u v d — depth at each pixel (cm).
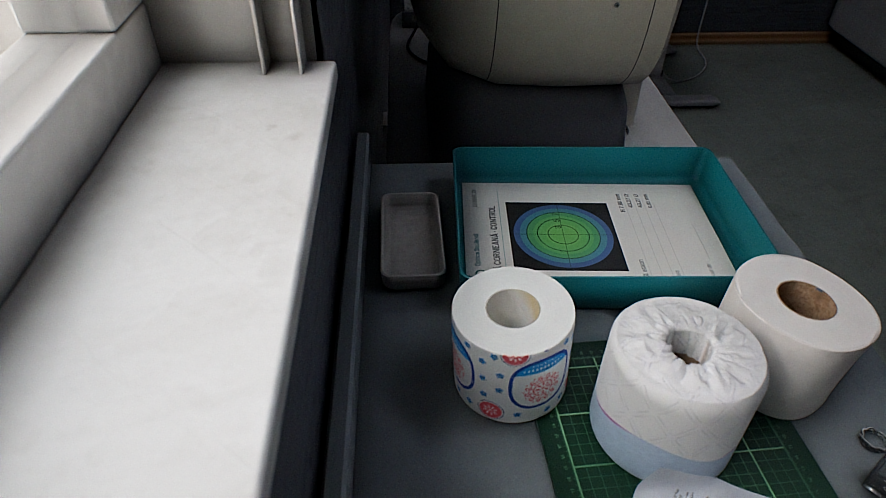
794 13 328.0
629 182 83.2
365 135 82.8
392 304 66.2
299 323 41.2
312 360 46.1
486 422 55.2
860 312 53.1
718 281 62.7
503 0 80.7
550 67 88.7
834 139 260.6
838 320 52.2
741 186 83.2
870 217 220.2
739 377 45.7
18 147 34.9
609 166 82.5
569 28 83.2
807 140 259.9
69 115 40.1
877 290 192.2
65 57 43.7
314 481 45.7
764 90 294.3
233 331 31.4
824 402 57.1
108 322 31.8
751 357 47.1
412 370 59.5
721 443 46.4
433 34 91.7
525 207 78.5
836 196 229.7
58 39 46.1
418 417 55.6
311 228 39.4
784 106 282.4
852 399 57.3
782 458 52.4
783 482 50.7
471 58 89.5
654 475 48.7
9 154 34.2
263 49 52.8
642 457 48.9
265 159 43.5
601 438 52.2
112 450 26.3
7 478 25.3
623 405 47.9
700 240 73.8
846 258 203.4
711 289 63.5
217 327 31.6
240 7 53.0
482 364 51.0
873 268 199.8
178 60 55.7
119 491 24.9
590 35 84.0
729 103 284.2
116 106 46.6
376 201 80.1
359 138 82.2
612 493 49.9
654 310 50.6
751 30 332.8
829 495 49.9
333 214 61.1
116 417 27.5
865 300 54.3
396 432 54.4
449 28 86.4
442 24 87.3
